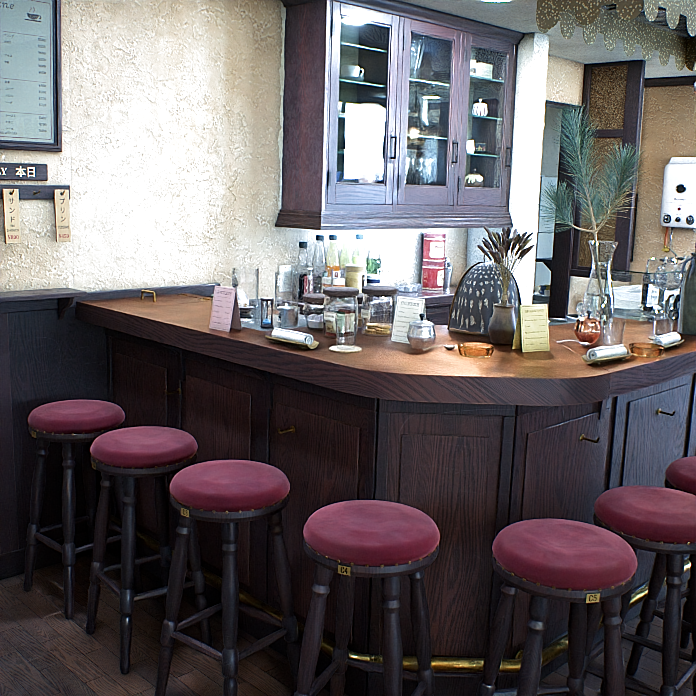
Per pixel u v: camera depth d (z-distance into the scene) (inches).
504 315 101.01
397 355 93.08
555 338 107.07
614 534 80.04
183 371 117.76
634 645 104.90
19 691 98.22
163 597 122.63
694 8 124.90
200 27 135.91
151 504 128.20
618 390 89.19
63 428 112.33
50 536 130.77
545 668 104.54
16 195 118.09
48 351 126.10
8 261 120.13
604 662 76.79
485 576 95.30
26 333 123.32
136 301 128.98
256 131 146.53
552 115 301.72
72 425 112.56
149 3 129.03
